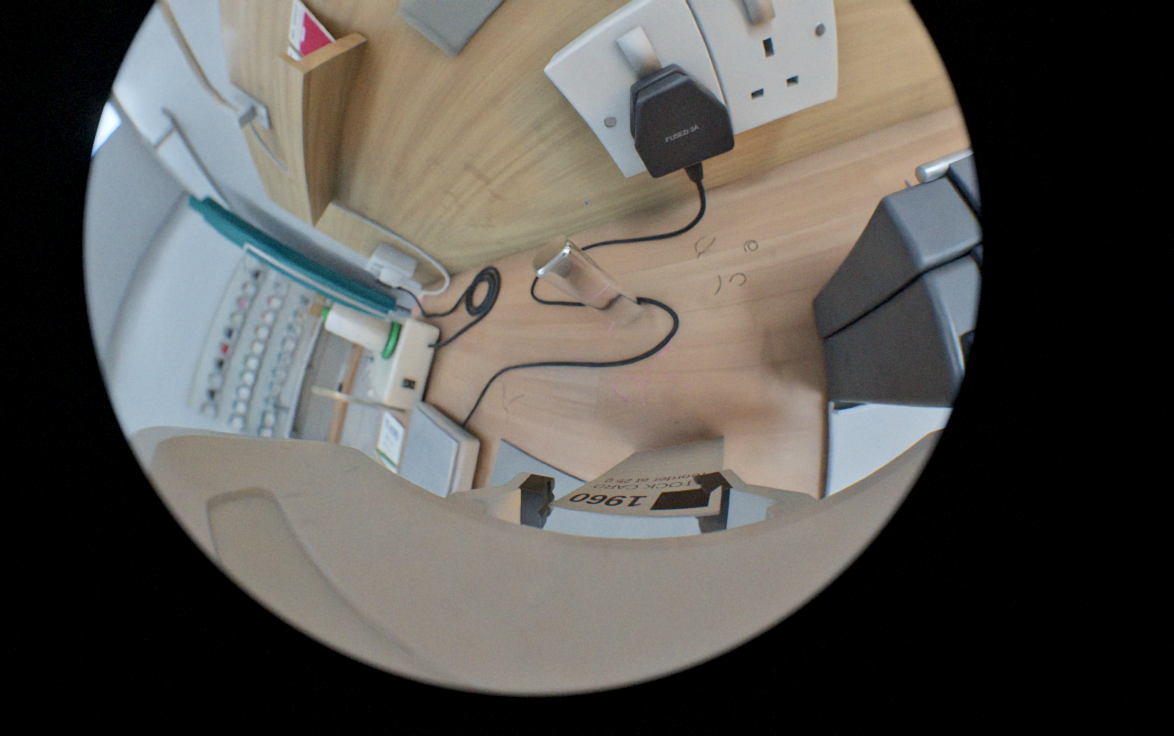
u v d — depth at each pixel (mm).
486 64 120
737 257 129
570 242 109
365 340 294
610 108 103
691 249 159
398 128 170
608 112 105
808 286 84
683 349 130
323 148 154
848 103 57
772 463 54
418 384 310
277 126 163
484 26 98
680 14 56
